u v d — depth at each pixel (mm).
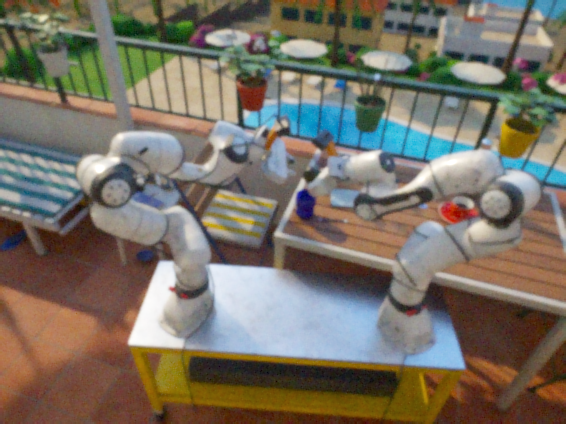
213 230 1997
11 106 2768
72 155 2702
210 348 1411
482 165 1067
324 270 2469
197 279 1399
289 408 1649
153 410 1740
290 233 1639
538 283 1472
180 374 1727
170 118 2535
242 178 2504
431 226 1325
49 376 1938
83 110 2589
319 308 1546
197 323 1474
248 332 1462
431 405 1574
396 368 1405
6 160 2633
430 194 1162
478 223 1116
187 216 1340
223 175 1325
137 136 1100
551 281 1480
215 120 2380
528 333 2170
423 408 1642
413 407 1644
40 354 2020
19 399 1853
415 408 1641
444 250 1181
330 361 1405
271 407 1654
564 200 2005
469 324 2204
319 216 1725
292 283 1633
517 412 1860
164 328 1456
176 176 1239
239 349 1411
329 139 1364
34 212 2308
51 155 2688
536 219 1737
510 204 982
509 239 1064
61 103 2653
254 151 1376
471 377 1980
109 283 2360
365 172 1294
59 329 2127
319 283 1636
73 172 2546
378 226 1681
